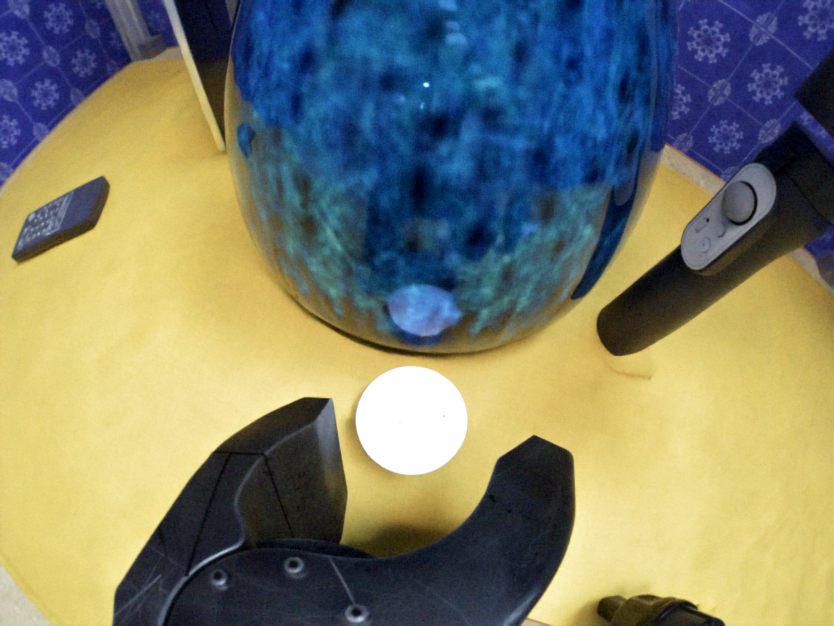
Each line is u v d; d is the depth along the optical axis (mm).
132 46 349
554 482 80
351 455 168
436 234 103
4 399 145
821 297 252
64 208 206
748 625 106
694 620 69
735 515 148
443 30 60
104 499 136
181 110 289
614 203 101
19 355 163
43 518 118
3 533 102
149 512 139
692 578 131
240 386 178
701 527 148
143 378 173
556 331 203
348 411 177
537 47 60
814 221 57
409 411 157
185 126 275
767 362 203
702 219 106
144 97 313
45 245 199
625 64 63
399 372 165
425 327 146
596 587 137
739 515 148
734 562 132
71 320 182
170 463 154
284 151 96
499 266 113
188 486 68
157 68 354
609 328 189
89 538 122
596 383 190
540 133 77
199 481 70
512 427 178
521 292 126
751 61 168
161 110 293
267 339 190
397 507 158
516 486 78
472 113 74
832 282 260
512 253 108
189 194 234
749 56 166
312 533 110
